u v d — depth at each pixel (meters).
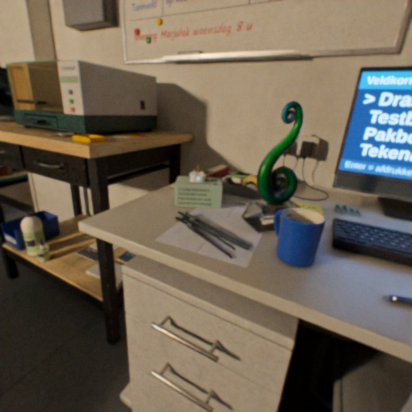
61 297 1.361
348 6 0.824
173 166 1.253
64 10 1.311
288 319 0.484
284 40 0.938
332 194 0.931
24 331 1.151
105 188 0.872
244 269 0.464
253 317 0.484
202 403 0.554
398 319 0.368
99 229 0.582
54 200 2.049
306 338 1.193
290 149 0.972
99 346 1.099
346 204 0.833
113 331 1.080
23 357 1.035
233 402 0.562
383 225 0.686
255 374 0.505
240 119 1.116
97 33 1.360
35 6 1.415
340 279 0.450
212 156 1.236
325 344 0.539
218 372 0.558
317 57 0.914
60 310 1.276
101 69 0.890
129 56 1.289
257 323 0.471
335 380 0.573
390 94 0.714
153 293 0.589
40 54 1.489
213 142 1.212
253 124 1.094
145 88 1.105
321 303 0.391
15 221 1.412
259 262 0.488
